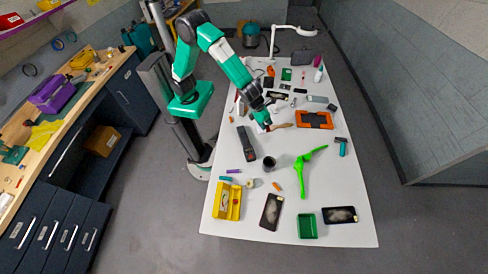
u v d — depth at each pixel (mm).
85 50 1504
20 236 681
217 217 619
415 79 1297
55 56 1215
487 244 1026
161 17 722
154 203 1513
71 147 1487
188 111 908
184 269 1196
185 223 1398
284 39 3198
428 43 1120
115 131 1642
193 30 478
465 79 853
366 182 1476
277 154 818
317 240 592
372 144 1704
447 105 994
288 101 1024
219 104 2213
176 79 795
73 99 1105
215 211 630
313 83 1112
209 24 498
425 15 1108
